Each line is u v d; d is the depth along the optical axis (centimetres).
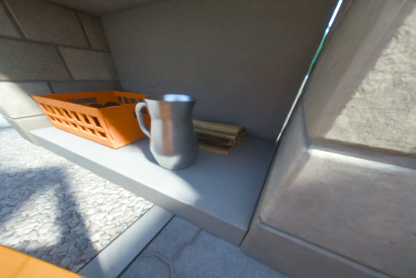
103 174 42.3
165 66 61.3
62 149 47.8
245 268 25.3
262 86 48.9
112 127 41.6
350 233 13.2
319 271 18.7
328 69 13.5
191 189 31.1
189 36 50.4
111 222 32.0
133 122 47.0
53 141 49.3
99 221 32.1
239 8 40.5
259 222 19.7
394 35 6.4
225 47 47.4
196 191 30.6
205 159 42.5
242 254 27.2
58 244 27.6
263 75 46.9
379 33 6.7
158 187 31.3
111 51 70.0
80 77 64.8
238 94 54.0
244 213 26.1
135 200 37.8
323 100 10.2
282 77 44.9
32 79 53.2
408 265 12.3
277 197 15.1
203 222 29.0
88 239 28.6
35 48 51.2
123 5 51.5
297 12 36.0
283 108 49.7
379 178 9.6
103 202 36.8
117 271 24.1
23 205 35.1
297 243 17.6
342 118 8.8
